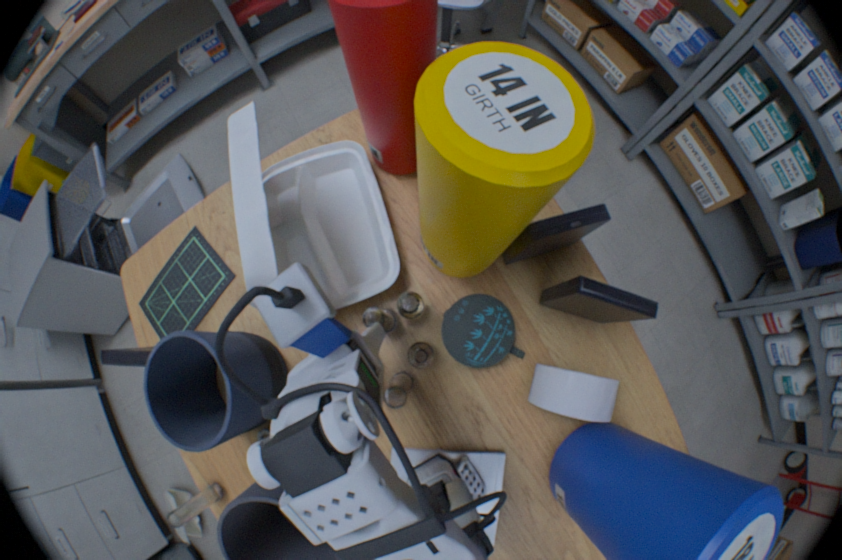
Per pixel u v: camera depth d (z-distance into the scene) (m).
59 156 0.907
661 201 1.276
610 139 1.332
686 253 1.230
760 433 1.051
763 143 0.667
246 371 0.296
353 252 0.426
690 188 1.112
